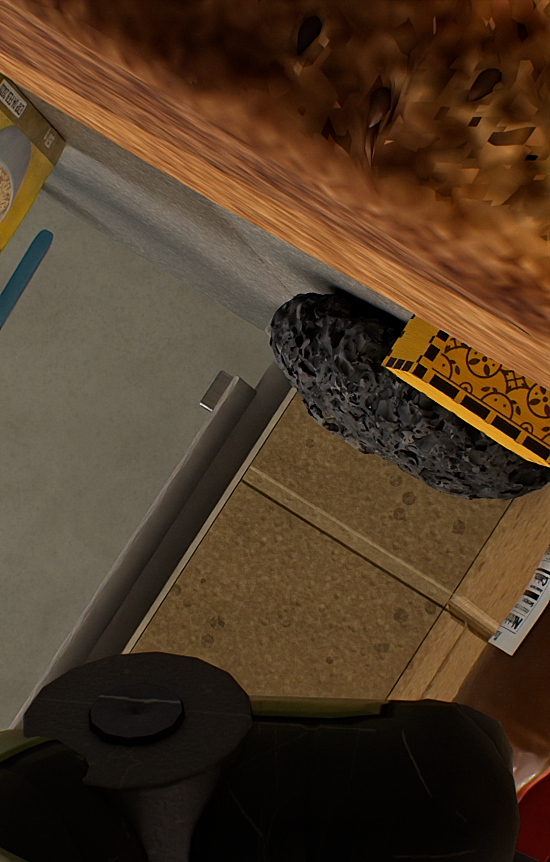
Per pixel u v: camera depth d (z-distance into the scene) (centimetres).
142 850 15.1
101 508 293.3
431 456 110.7
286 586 138.7
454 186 23.3
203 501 145.9
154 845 15.1
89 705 15.7
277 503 139.6
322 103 23.5
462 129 23.2
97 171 131.1
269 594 138.8
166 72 24.1
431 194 23.3
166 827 15.1
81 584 292.2
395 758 15.1
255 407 146.2
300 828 15.1
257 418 146.1
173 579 140.1
